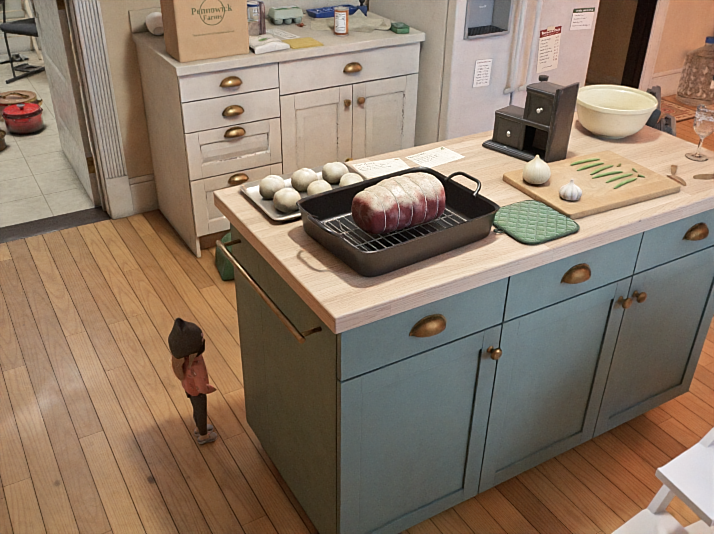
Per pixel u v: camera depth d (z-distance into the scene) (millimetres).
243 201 1928
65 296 3177
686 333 2361
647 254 2016
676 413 2592
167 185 3612
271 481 2304
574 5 3641
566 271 1862
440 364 1789
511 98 3725
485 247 1735
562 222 1824
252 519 2178
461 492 2096
